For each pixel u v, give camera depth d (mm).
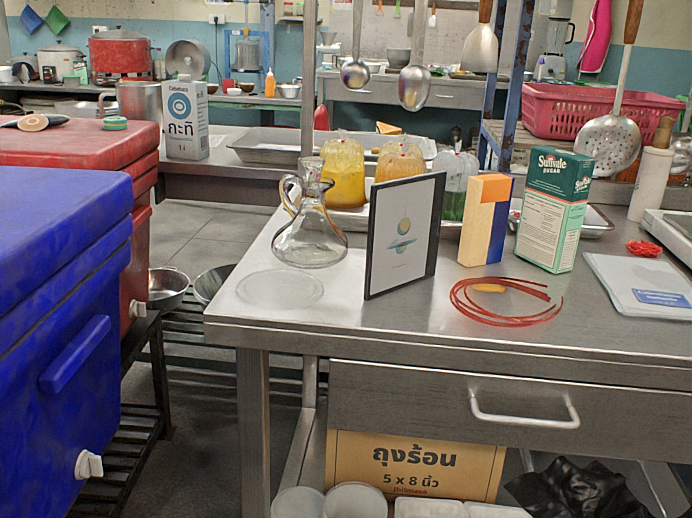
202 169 1377
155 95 1406
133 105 1384
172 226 3247
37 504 721
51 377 690
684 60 4113
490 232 845
